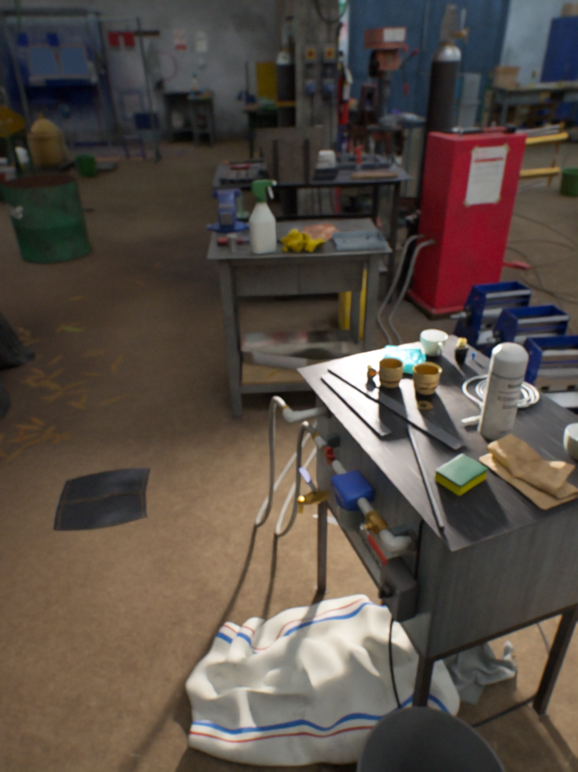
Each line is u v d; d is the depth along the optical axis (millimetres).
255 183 2109
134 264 4642
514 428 1190
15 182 4762
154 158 9280
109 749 1413
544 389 2546
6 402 2746
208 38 10421
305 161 3245
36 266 4639
